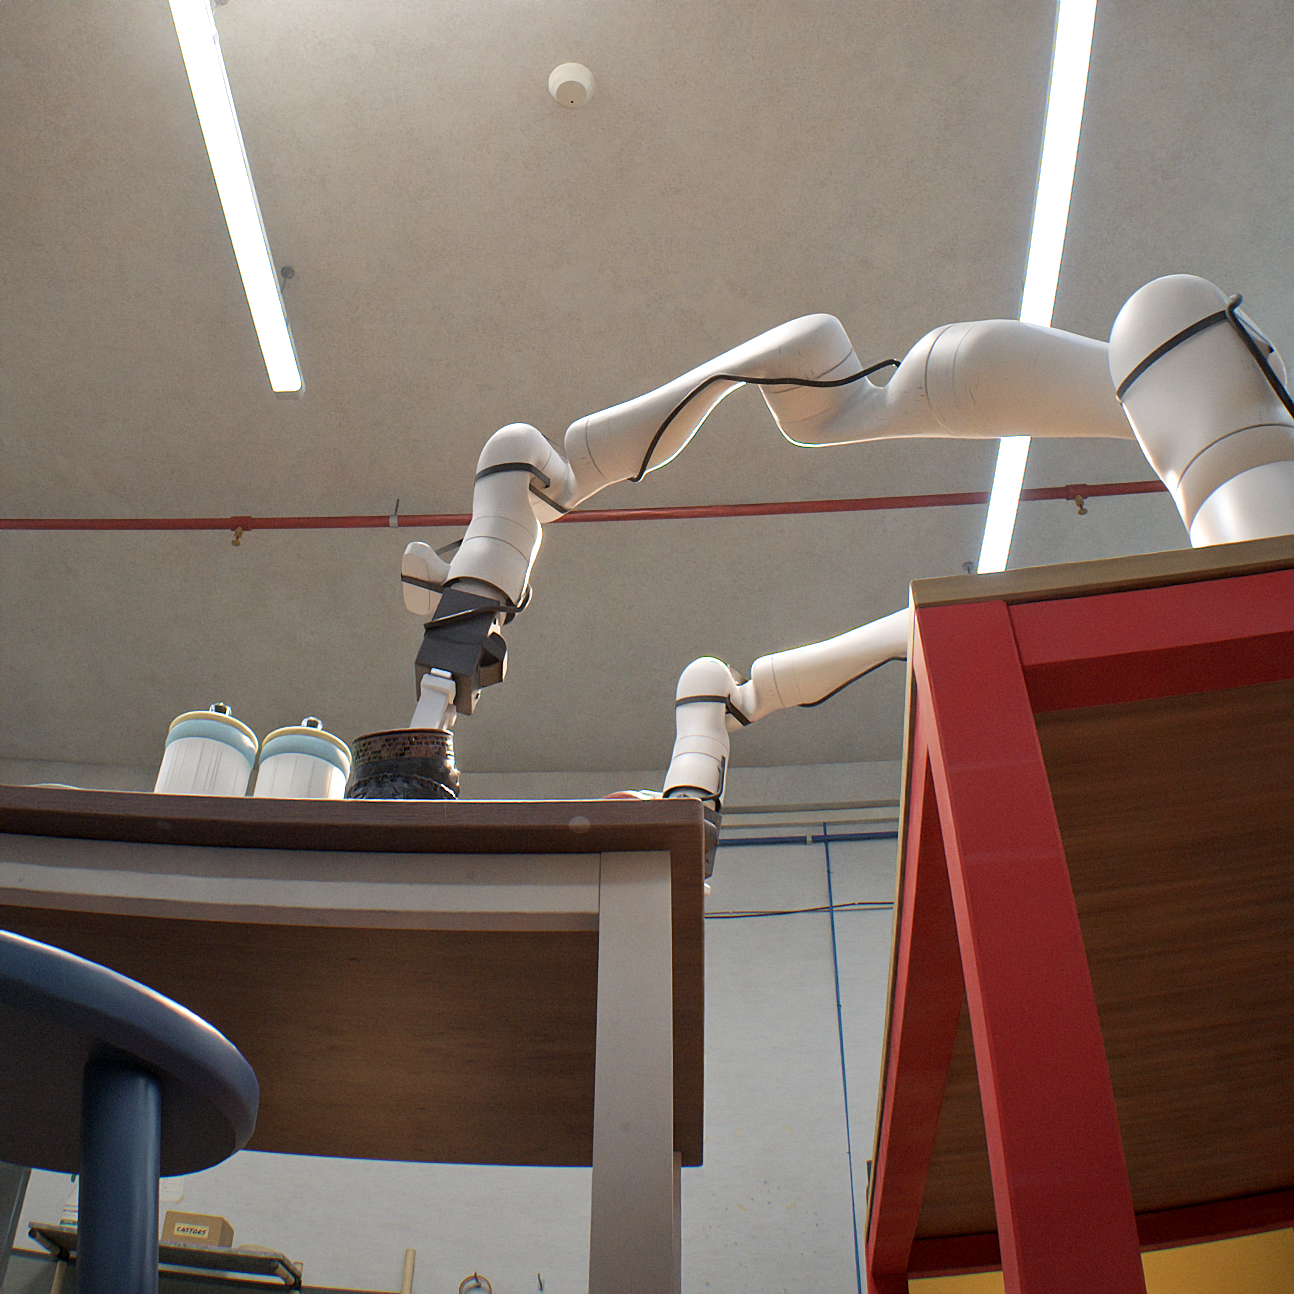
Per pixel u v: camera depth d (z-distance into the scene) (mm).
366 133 3158
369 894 942
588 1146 1361
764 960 4072
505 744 4591
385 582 4106
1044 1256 343
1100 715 600
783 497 3785
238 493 3913
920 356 1047
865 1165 3486
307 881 954
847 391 1188
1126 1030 825
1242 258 3202
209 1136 605
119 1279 459
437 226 3303
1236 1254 1863
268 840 974
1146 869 687
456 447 3742
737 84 3020
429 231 3313
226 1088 574
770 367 1196
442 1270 3372
